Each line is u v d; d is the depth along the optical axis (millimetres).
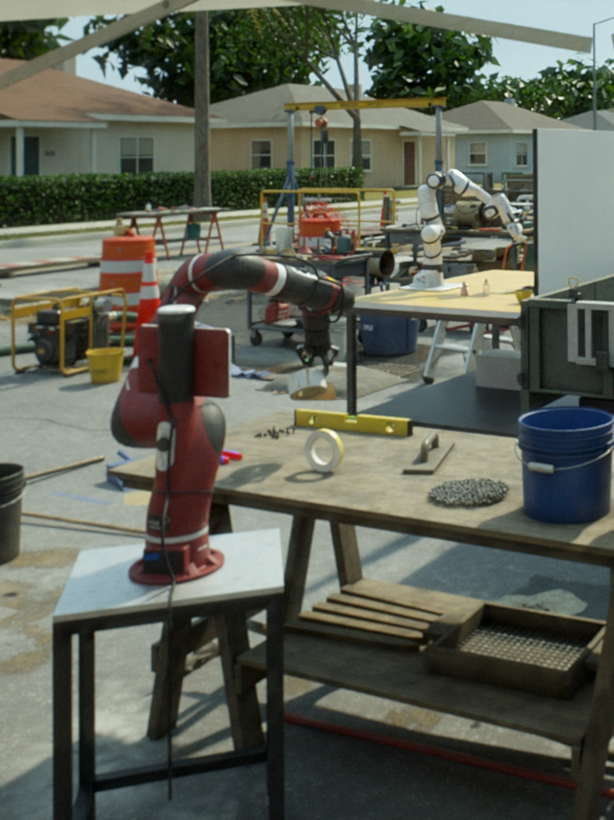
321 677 2832
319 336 3139
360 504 2733
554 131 5625
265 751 2647
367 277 9506
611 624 2481
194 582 2355
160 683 3051
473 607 3261
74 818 2381
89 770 2520
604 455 2590
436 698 2717
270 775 2322
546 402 5030
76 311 8229
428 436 3121
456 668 2819
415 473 2988
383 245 19598
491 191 12385
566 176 5747
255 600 2319
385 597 3295
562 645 3004
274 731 2326
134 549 2556
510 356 6611
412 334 8983
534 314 4855
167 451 2398
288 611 3546
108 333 8670
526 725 2585
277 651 2330
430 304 5812
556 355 4837
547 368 4855
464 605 3276
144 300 8786
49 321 8254
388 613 3196
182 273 2743
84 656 2520
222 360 2431
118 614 2234
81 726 2515
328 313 3139
